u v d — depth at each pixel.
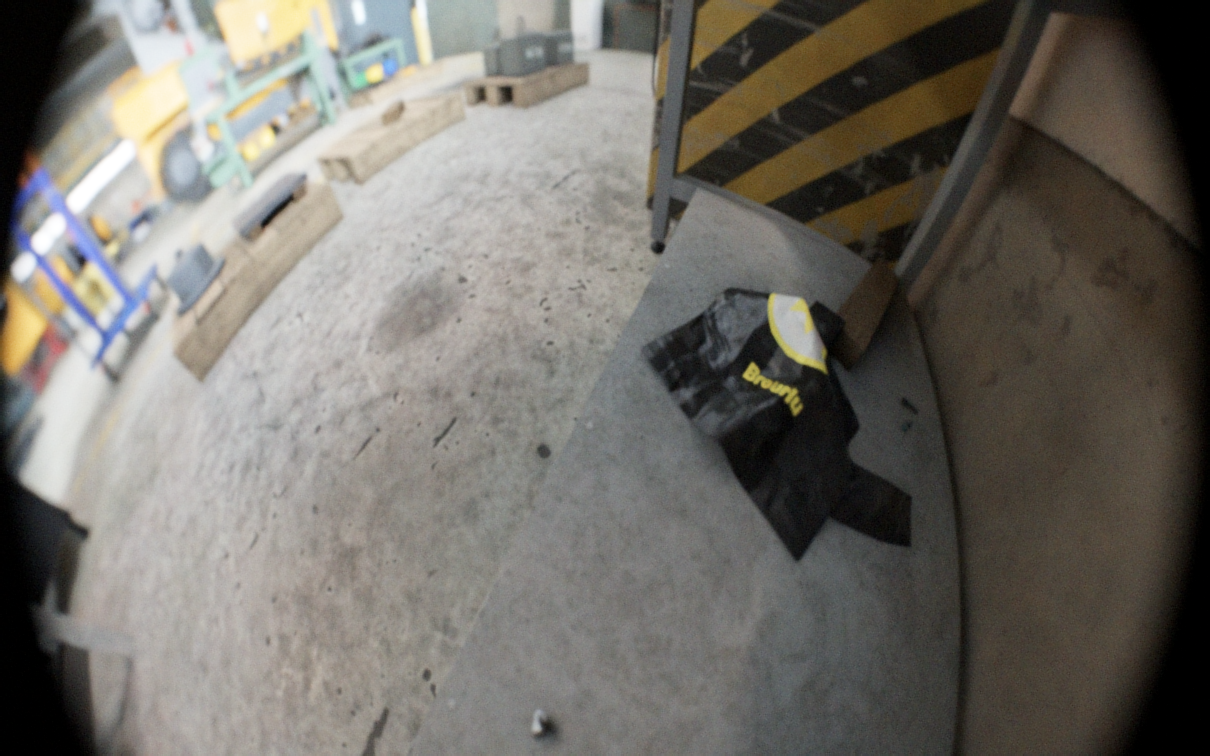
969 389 0.300
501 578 0.228
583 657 0.200
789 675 0.183
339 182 1.172
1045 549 0.113
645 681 0.190
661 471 0.282
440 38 4.231
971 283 0.321
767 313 0.336
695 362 0.345
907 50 0.298
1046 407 0.150
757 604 0.218
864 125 0.439
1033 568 0.121
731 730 0.166
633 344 0.361
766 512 0.258
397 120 1.194
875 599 0.205
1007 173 0.222
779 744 0.155
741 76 0.521
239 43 1.779
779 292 0.425
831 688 0.171
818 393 0.272
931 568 0.208
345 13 4.062
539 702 0.180
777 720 0.165
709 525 0.255
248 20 1.724
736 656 0.197
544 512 0.260
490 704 0.175
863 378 0.345
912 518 0.241
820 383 0.273
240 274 0.579
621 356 0.351
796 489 0.264
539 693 0.183
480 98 1.692
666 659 0.199
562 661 0.197
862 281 0.397
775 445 0.276
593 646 0.204
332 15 4.283
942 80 0.283
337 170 1.106
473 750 0.154
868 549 0.231
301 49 1.672
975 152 0.242
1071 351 0.118
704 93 0.586
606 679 0.191
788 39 0.422
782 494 0.265
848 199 0.554
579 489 0.272
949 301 0.380
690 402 0.319
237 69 1.103
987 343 0.272
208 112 1.111
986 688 0.121
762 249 0.483
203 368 0.501
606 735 0.169
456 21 3.909
